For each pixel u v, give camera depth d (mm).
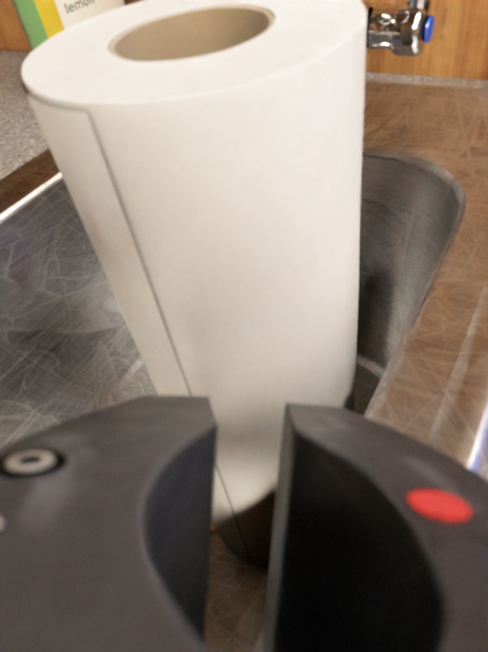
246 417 182
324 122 116
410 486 61
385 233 322
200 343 155
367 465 67
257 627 282
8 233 306
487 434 159
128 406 93
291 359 163
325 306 157
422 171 281
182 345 159
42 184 322
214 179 114
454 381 174
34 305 334
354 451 72
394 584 55
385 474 64
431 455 73
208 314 145
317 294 150
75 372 378
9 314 320
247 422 184
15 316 324
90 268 368
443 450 156
